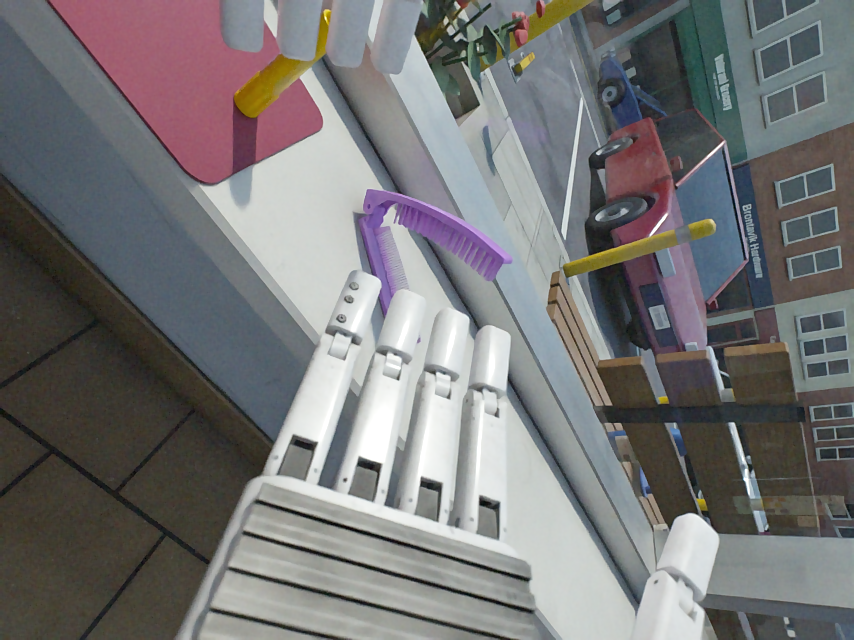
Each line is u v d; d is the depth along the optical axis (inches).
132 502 24.16
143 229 19.06
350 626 3.21
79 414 23.12
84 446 22.97
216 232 8.84
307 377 5.11
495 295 16.30
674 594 5.26
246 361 23.14
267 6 11.40
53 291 23.47
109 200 18.59
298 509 3.68
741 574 24.58
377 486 4.63
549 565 17.77
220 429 28.79
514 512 16.29
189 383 26.06
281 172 10.35
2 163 19.37
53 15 7.01
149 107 7.83
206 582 3.33
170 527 25.44
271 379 23.46
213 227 8.78
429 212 11.13
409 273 14.12
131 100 7.58
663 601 5.18
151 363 26.04
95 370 24.21
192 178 8.32
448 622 3.53
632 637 5.07
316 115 11.89
